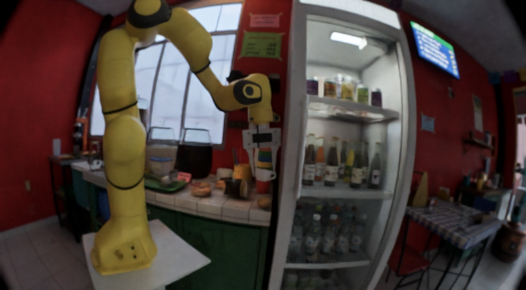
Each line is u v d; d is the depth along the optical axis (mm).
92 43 1170
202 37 394
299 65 575
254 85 534
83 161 1053
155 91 1329
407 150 559
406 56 524
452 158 1052
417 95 1064
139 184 356
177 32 359
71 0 525
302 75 577
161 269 338
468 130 996
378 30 532
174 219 708
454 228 470
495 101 843
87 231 1098
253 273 695
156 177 873
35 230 561
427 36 873
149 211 717
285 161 602
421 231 1128
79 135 1157
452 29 766
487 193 628
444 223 555
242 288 706
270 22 1135
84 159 1065
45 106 769
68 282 435
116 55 261
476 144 930
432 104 1050
